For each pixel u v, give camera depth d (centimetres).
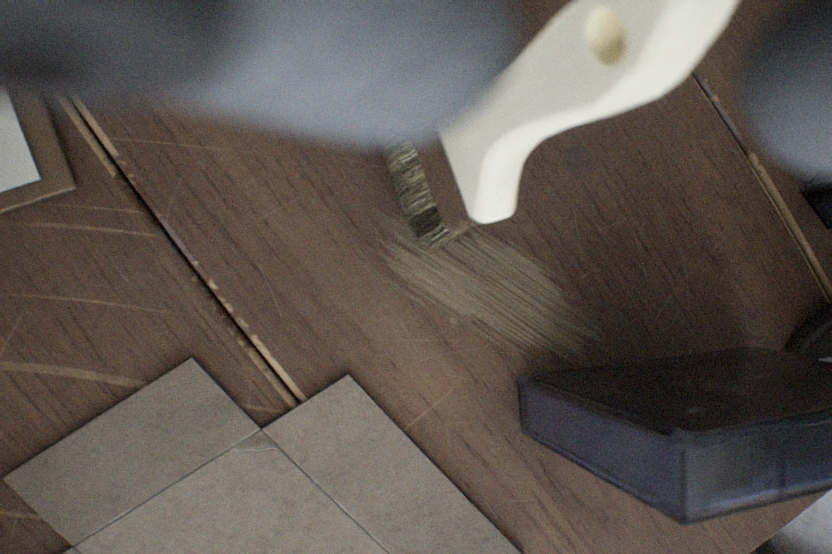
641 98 9.5
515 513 25.8
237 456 23.2
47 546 21.9
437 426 25.0
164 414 22.6
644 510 27.1
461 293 25.2
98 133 22.2
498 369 25.5
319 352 24.0
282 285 23.7
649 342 27.0
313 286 24.0
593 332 26.4
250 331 23.5
